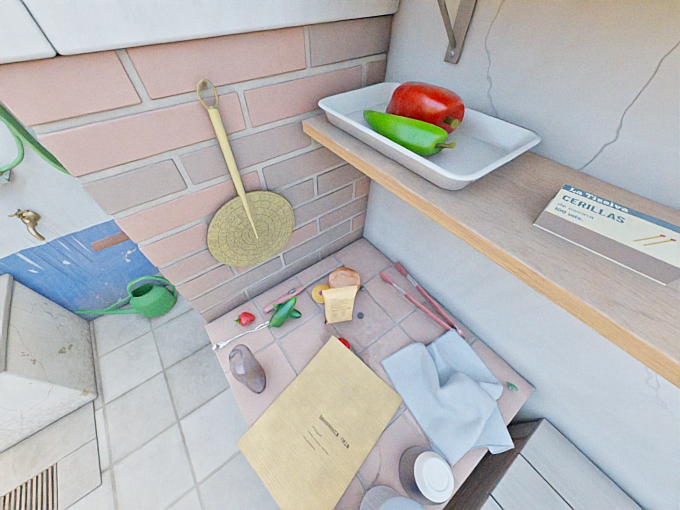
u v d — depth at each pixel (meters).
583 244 0.245
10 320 1.075
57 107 0.278
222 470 1.130
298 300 0.709
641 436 0.431
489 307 0.570
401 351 0.613
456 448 0.482
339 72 0.446
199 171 0.412
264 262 0.657
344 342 0.601
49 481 1.101
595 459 0.528
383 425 0.517
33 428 1.189
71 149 0.305
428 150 0.330
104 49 0.266
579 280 0.222
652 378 0.379
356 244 0.846
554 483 0.507
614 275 0.226
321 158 0.545
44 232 1.170
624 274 0.226
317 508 0.436
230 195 0.473
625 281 0.221
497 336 0.591
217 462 1.148
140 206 0.394
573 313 0.220
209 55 0.326
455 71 0.404
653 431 0.412
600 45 0.275
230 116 0.386
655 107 0.265
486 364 0.597
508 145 0.367
